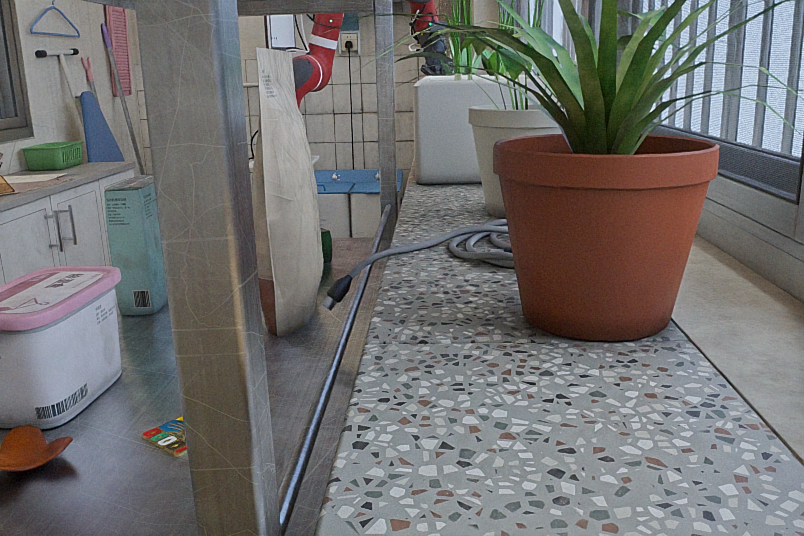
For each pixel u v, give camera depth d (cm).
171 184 21.2
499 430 35.5
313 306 73.8
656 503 29.1
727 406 37.1
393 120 101.6
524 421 36.3
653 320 46.2
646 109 43.5
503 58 74.9
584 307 45.5
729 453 32.6
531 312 49.0
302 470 35.6
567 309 46.1
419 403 38.6
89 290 53.5
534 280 47.3
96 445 48.7
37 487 43.6
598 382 40.5
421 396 39.4
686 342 46.0
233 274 22.0
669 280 45.3
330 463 45.9
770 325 48.5
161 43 20.1
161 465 46.0
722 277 59.8
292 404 54.3
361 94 371.7
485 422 36.3
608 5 38.2
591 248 43.5
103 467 45.8
